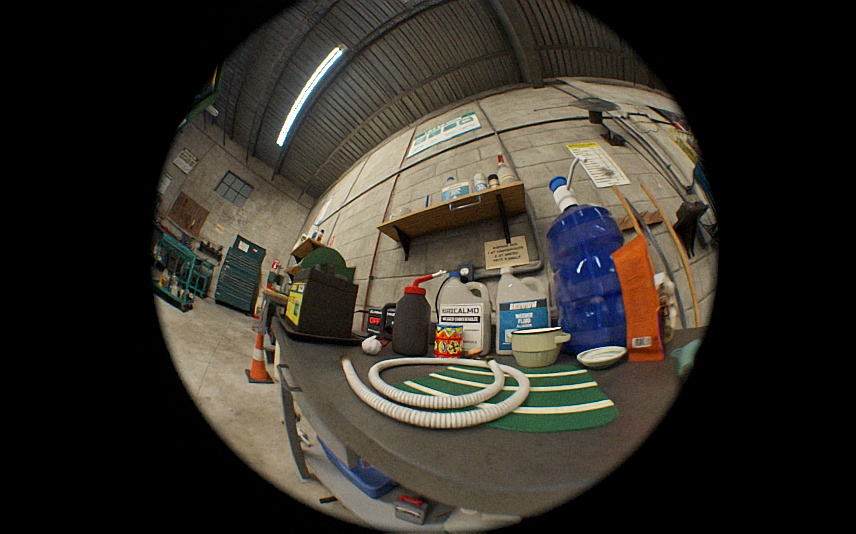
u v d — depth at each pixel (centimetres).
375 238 125.2
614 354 11.9
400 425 8.4
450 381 20.3
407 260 95.7
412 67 147.3
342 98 182.9
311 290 33.5
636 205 34.9
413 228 92.1
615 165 45.2
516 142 91.9
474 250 76.6
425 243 95.0
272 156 256.6
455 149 124.6
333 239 178.9
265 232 291.2
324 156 307.7
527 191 73.5
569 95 82.4
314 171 347.3
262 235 282.0
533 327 36.7
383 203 143.7
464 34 86.2
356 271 121.3
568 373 14.9
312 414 13.2
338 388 12.4
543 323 35.9
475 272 71.7
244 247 225.8
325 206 295.9
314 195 438.5
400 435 6.9
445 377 22.2
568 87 88.0
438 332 39.8
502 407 9.6
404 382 18.7
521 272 59.4
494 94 148.2
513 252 65.6
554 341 22.8
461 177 103.7
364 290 106.5
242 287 188.5
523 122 97.8
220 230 157.7
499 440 5.9
